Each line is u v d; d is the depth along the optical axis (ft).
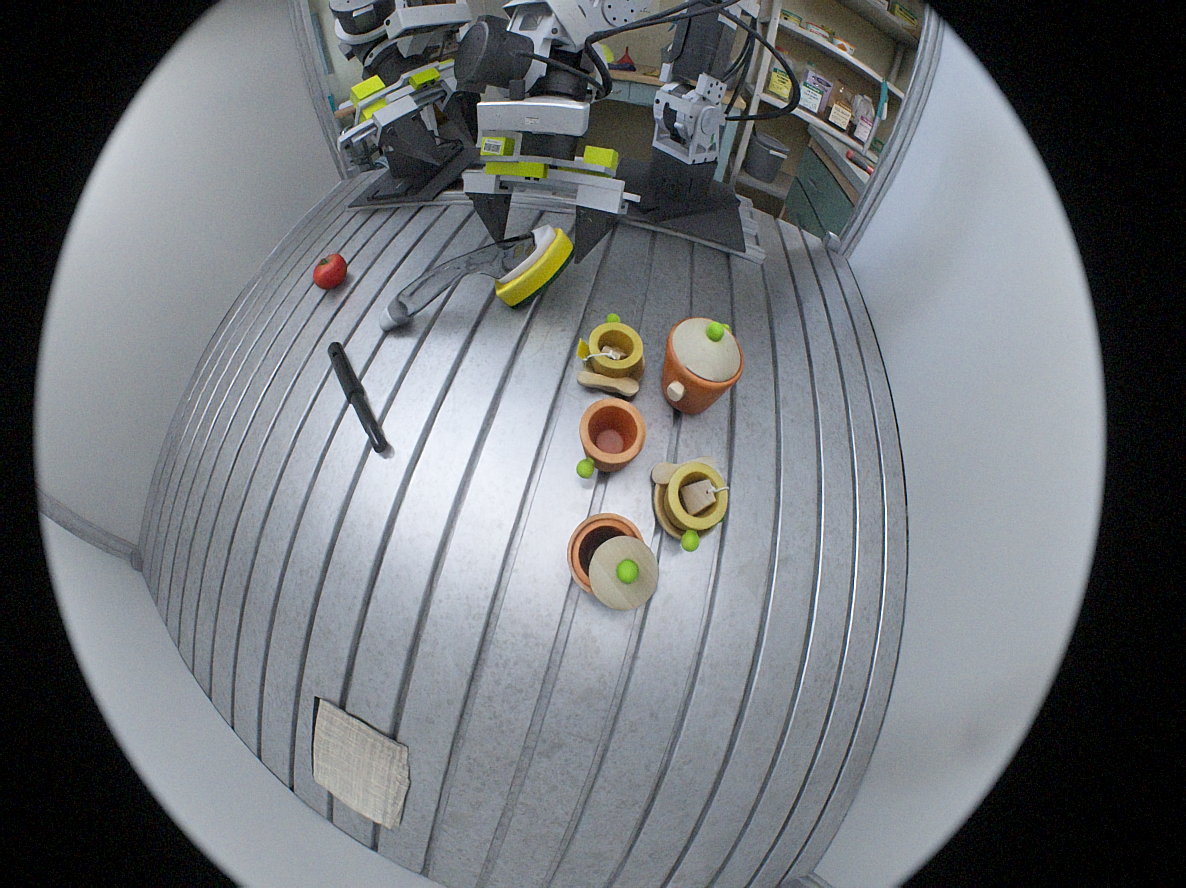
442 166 1.656
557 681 0.750
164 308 0.825
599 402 0.927
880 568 0.818
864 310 1.346
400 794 0.543
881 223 1.121
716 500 0.835
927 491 0.793
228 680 0.592
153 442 0.904
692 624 0.806
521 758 0.678
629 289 1.285
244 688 0.600
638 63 3.365
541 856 0.486
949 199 0.518
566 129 0.647
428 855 0.462
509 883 0.414
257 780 0.358
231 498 0.907
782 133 3.497
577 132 0.650
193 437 1.016
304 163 1.526
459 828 0.521
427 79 0.624
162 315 0.823
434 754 0.636
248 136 0.896
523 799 0.590
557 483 0.971
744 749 0.629
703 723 0.683
